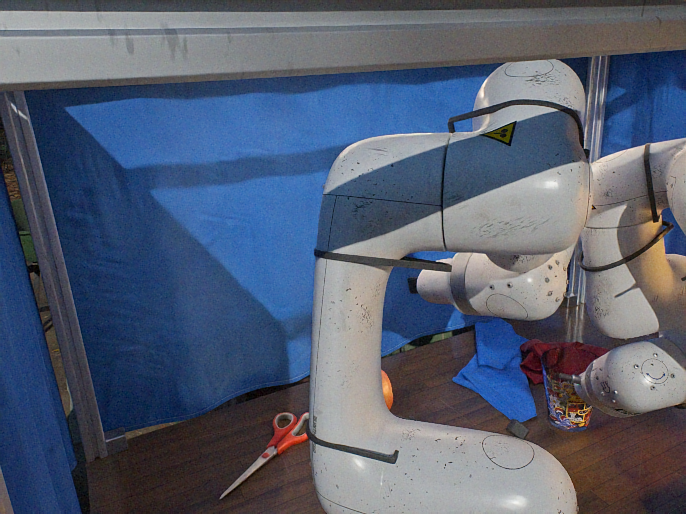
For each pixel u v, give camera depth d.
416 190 0.339
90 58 0.116
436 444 0.359
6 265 0.590
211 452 0.857
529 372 1.001
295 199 0.952
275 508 0.741
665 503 0.718
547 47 0.171
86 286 0.833
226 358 0.969
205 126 0.848
